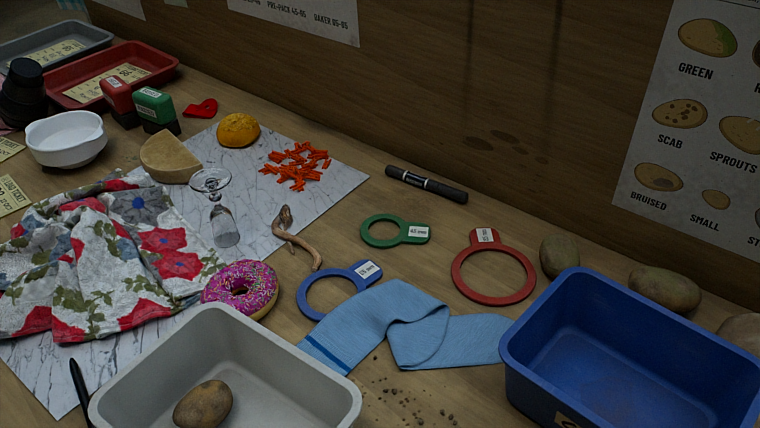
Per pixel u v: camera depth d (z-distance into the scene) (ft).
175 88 3.664
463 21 2.331
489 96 2.452
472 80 2.463
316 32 2.906
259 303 2.194
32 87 3.163
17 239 2.339
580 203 2.456
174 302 2.257
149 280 2.391
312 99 3.225
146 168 2.898
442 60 2.506
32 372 2.083
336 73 2.982
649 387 1.974
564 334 2.150
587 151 2.296
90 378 2.059
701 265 2.249
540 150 2.438
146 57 3.914
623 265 2.416
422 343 2.126
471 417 1.918
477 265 2.439
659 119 2.037
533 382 1.701
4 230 2.682
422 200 2.768
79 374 2.038
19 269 2.343
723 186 2.021
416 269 2.430
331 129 3.256
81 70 3.764
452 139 2.722
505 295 2.311
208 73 3.764
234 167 2.998
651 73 1.969
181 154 2.928
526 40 2.200
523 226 2.613
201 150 3.122
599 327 2.086
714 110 1.902
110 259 2.360
